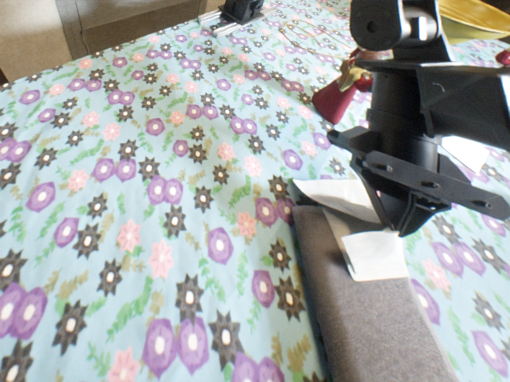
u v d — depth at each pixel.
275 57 0.547
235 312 0.220
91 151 0.324
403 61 0.244
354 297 0.213
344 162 0.355
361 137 0.238
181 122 0.378
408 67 0.221
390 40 0.237
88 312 0.210
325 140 0.382
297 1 0.824
